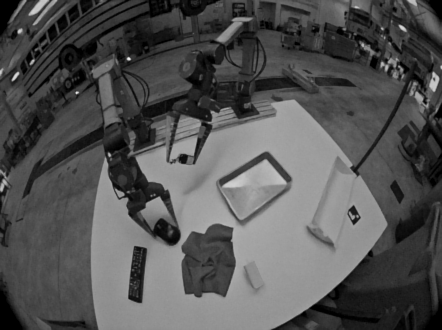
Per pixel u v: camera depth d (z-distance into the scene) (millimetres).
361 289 426
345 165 512
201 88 375
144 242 442
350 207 455
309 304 292
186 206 522
